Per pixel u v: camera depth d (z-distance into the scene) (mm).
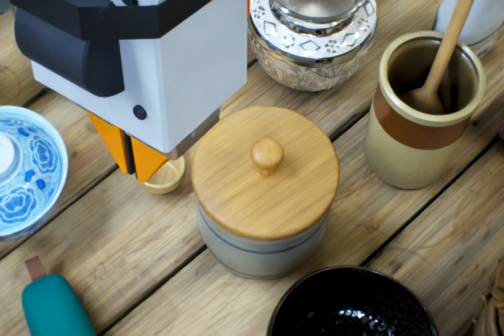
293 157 641
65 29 295
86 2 299
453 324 688
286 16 706
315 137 650
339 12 800
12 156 651
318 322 667
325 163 640
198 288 699
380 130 691
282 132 650
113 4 298
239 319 687
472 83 665
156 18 289
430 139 664
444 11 756
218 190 628
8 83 785
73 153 753
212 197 626
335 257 713
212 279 702
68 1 302
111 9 285
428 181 732
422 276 707
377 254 715
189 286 699
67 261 707
